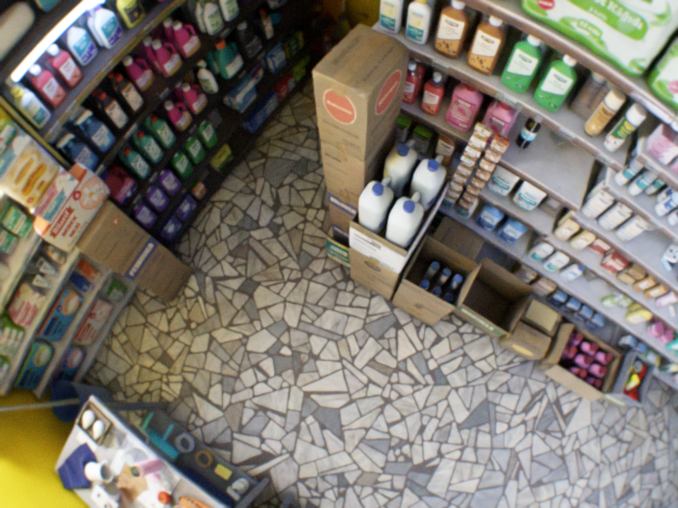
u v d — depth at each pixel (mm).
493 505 2139
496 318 2537
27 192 1169
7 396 1647
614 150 1201
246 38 2182
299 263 2671
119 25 1372
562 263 2028
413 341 2505
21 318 1627
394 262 1873
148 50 1676
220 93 2260
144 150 1968
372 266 2107
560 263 2038
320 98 1318
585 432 2268
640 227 1402
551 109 1241
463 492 2180
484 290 2602
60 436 1784
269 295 2602
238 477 2061
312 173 2883
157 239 2612
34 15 961
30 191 1182
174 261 2370
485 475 2212
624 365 2157
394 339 2511
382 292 2473
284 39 2646
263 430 2324
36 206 1244
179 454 2094
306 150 2945
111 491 1350
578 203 1539
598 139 1226
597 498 2094
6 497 972
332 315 2561
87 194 1489
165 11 1489
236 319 2551
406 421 2343
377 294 2604
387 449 2287
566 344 2276
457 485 2197
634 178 1295
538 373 2419
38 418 1749
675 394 2302
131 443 1508
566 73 1077
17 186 1109
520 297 2420
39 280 1692
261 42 2399
